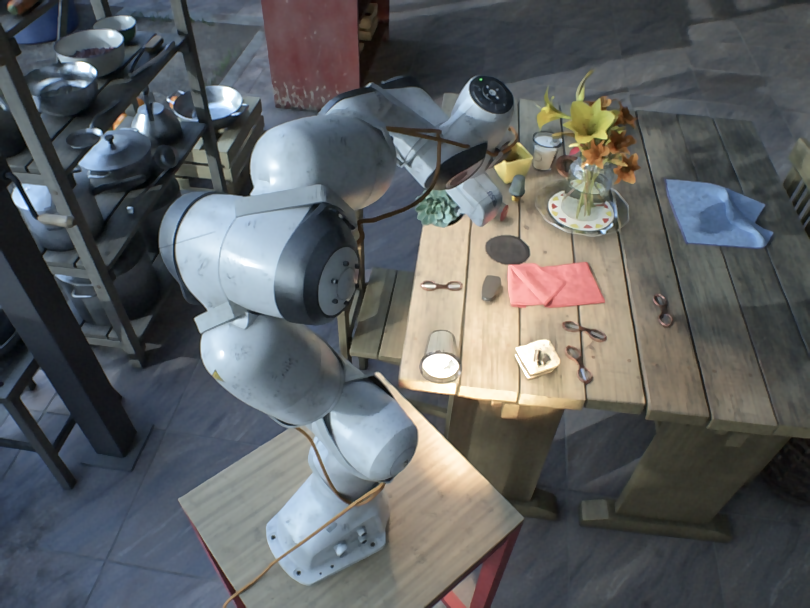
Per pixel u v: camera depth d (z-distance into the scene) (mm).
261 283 578
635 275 1588
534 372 1327
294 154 611
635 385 1357
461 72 3932
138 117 2414
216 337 633
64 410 2176
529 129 2052
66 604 1741
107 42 2141
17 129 1750
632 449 2127
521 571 1839
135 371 2298
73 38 2097
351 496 987
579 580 1824
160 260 2544
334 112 707
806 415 1309
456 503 1154
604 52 4183
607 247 1663
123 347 2221
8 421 2139
